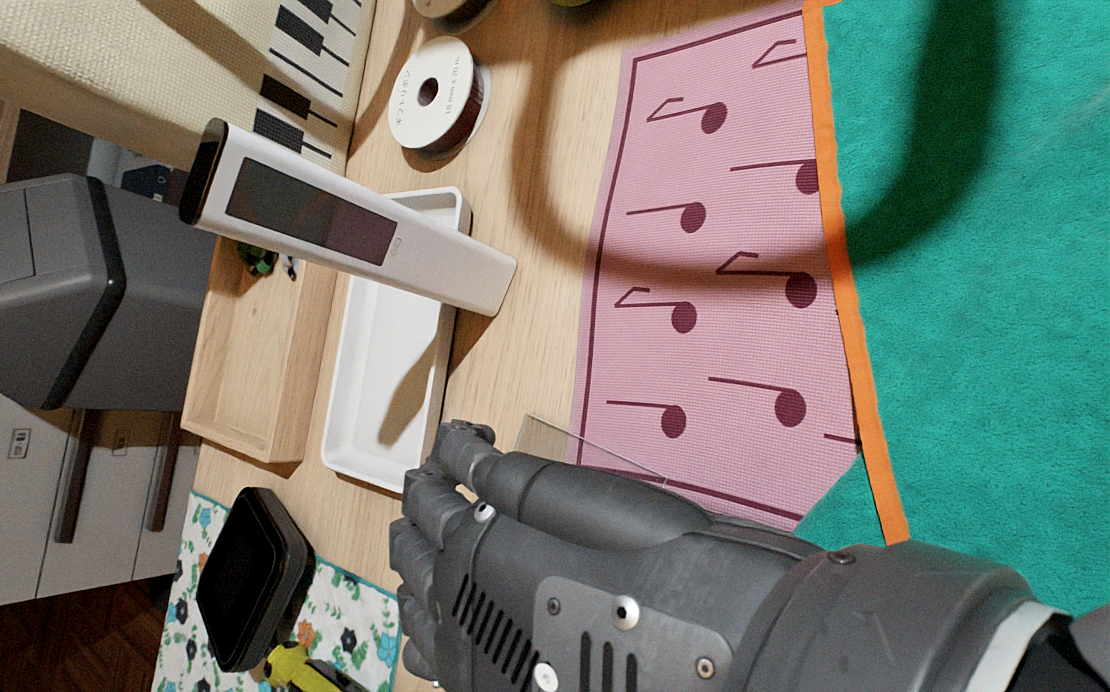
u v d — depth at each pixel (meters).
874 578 0.074
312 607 0.396
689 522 0.105
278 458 0.409
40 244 0.978
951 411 0.193
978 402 0.188
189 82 0.345
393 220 0.253
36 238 0.985
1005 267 0.194
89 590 2.335
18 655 2.703
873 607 0.070
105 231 1.042
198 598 0.428
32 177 1.564
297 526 0.420
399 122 0.382
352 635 0.369
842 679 0.065
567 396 0.301
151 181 1.457
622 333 0.285
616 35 0.314
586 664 0.100
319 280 0.421
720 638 0.087
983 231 0.204
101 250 1.010
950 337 0.199
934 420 0.196
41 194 1.052
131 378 1.151
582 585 0.105
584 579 0.106
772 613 0.082
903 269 0.217
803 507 0.228
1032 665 0.064
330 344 0.427
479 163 0.362
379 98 0.434
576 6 0.334
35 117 1.556
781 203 0.250
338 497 0.398
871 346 0.219
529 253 0.329
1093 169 0.181
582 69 0.325
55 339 0.997
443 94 0.360
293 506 0.426
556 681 0.105
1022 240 0.193
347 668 0.368
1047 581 0.178
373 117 0.436
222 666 0.378
